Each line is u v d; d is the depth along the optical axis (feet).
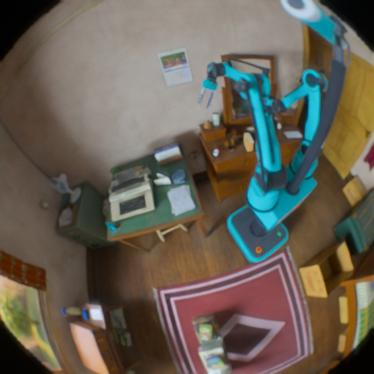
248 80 1.100
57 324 1.497
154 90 3.036
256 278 3.803
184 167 3.977
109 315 3.344
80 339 1.527
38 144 2.720
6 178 1.660
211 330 2.643
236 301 3.519
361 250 1.948
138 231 3.161
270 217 1.969
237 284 3.850
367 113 1.682
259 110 1.269
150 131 4.031
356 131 2.815
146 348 2.749
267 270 3.849
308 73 0.967
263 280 3.696
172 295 4.020
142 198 3.460
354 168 3.884
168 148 3.839
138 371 1.858
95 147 3.837
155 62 2.412
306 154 1.388
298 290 3.067
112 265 4.972
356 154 3.273
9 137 1.633
